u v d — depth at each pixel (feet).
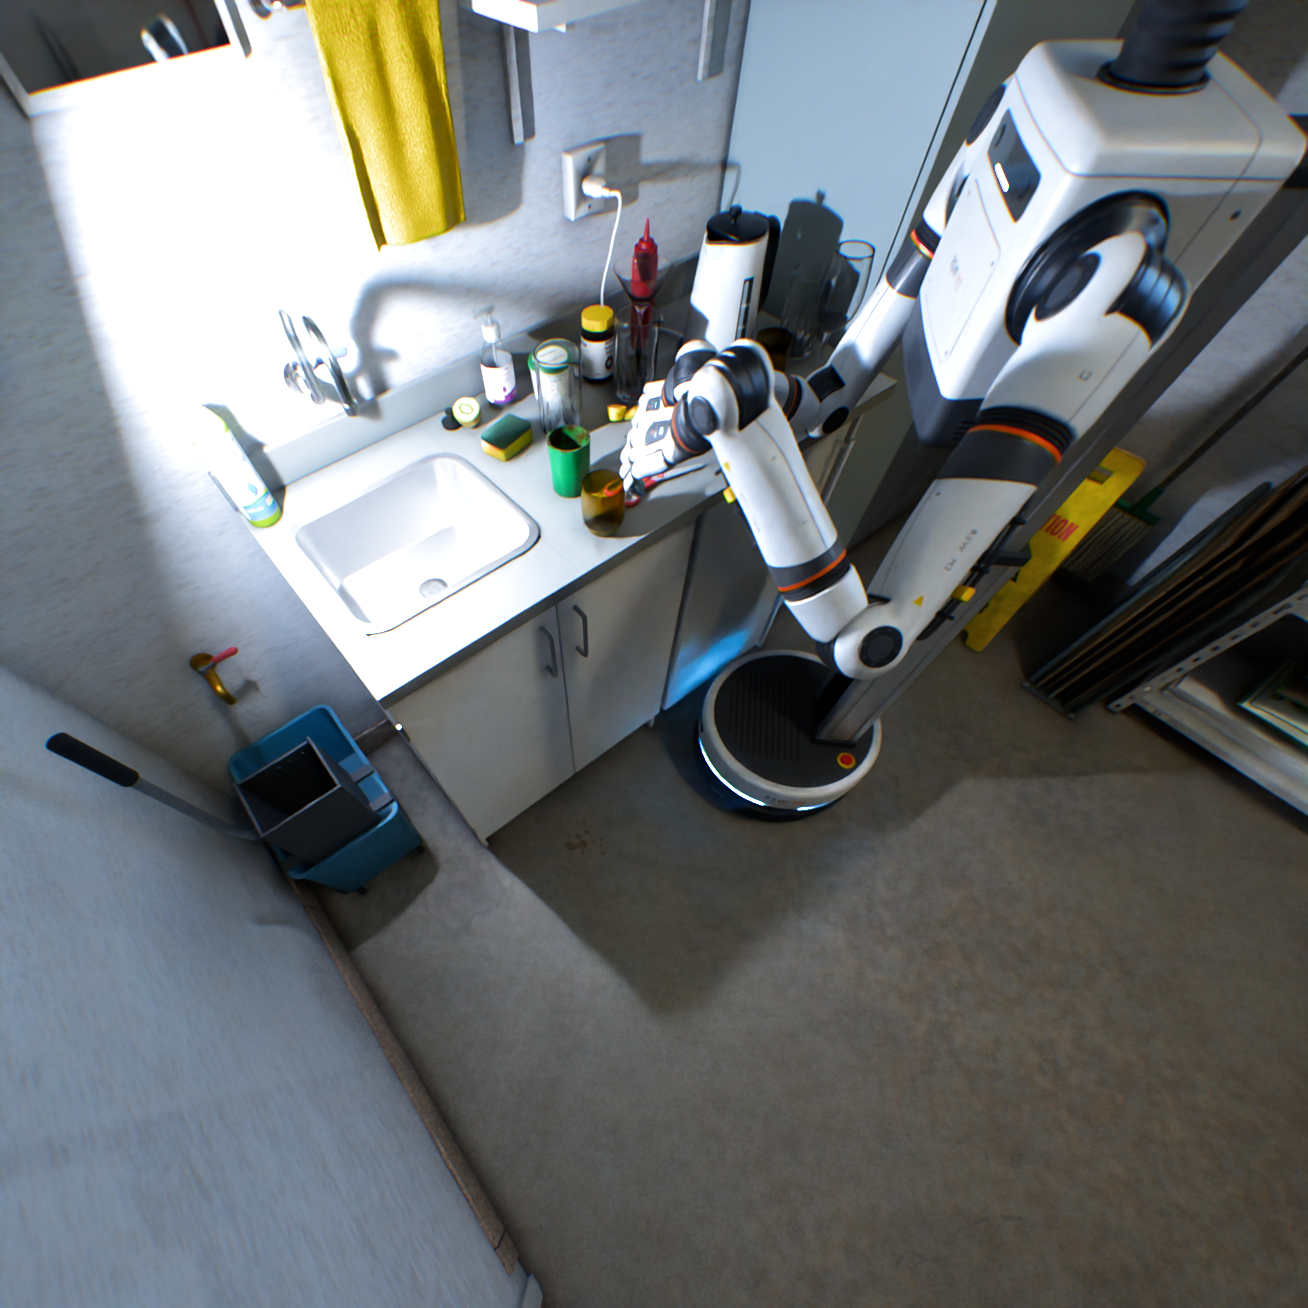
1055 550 5.241
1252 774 5.145
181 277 2.480
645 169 3.410
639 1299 3.842
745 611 5.201
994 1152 4.149
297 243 2.644
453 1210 3.598
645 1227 4.018
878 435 4.831
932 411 2.097
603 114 3.059
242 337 2.766
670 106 3.244
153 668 3.715
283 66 2.235
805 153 3.293
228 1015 2.833
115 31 1.921
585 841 5.352
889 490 6.264
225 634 3.869
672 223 3.776
